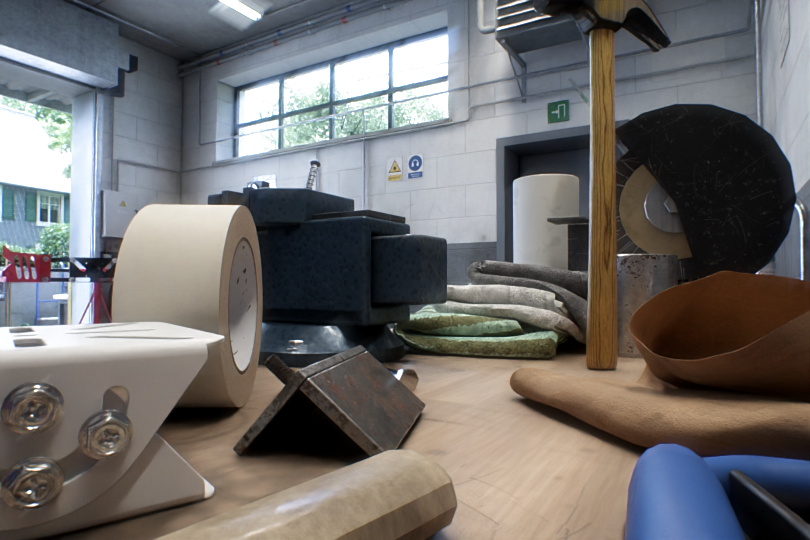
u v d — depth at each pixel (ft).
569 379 0.912
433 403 1.015
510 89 12.728
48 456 0.453
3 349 0.449
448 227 13.531
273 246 1.669
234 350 1.076
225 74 18.195
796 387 0.641
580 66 11.860
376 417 0.726
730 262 1.827
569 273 1.851
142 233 0.847
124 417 0.489
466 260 13.247
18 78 15.625
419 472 0.454
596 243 1.418
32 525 0.444
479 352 1.655
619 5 1.436
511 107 12.706
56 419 0.454
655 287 1.619
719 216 1.847
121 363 0.492
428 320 1.748
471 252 13.180
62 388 0.461
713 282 0.944
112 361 0.487
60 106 21.420
